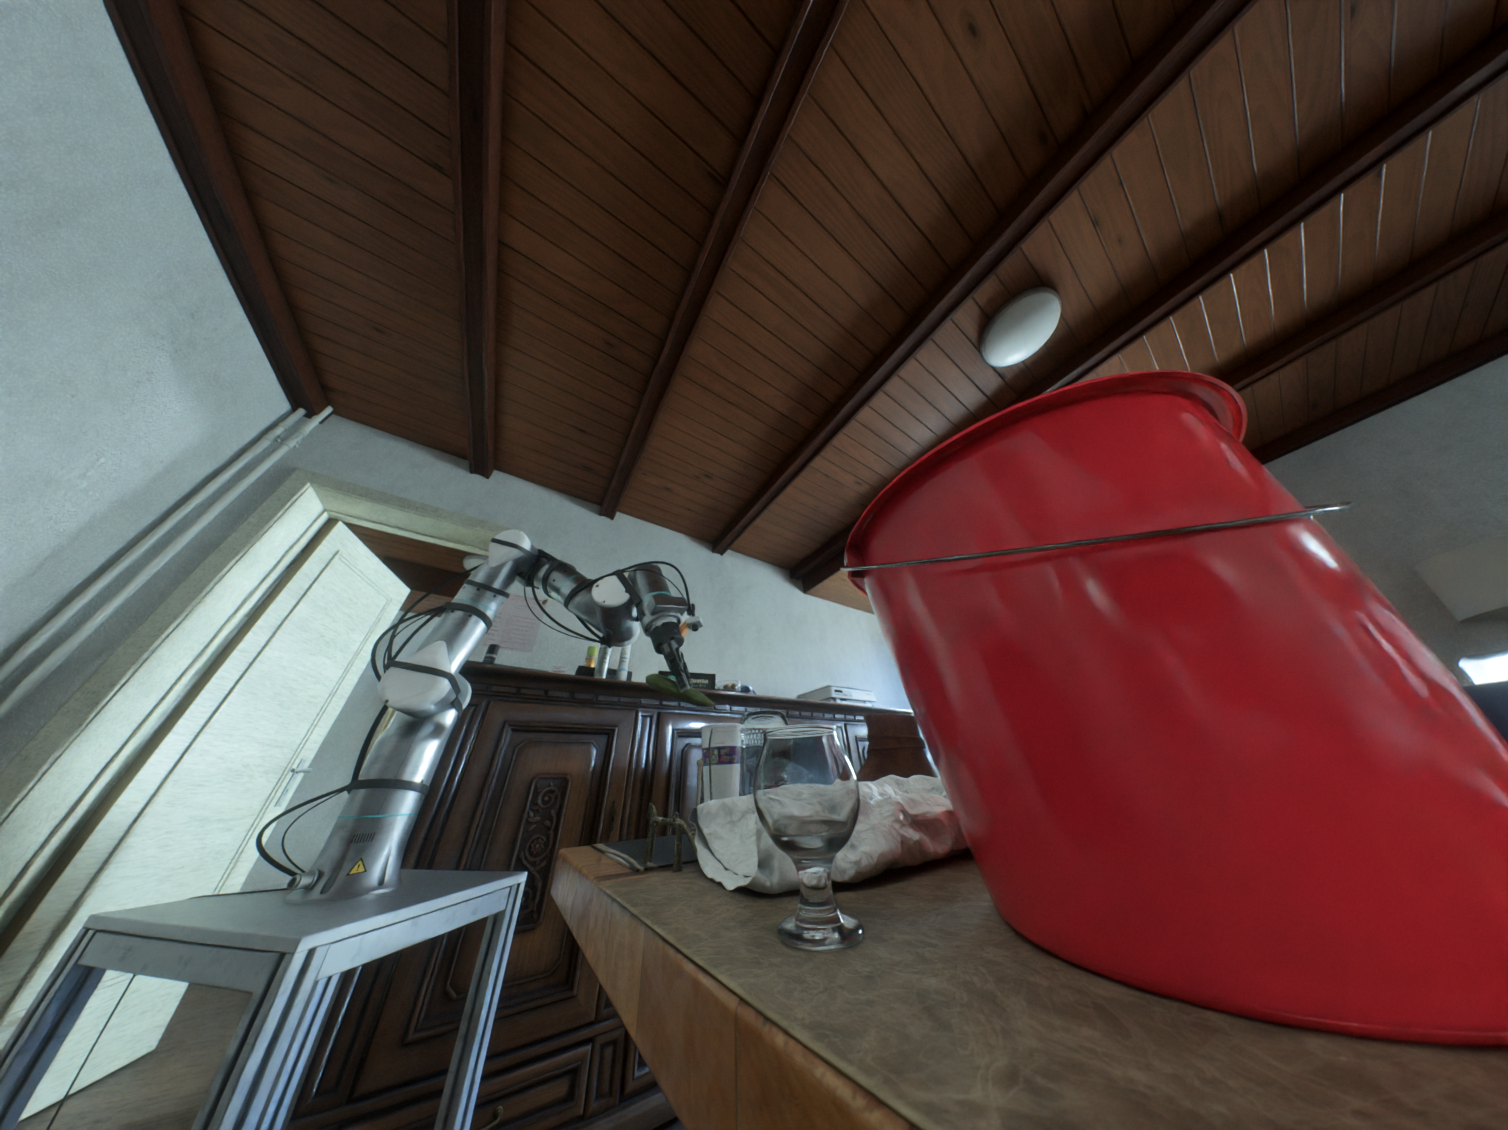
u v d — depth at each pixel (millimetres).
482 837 981
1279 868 102
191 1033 1246
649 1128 870
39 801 846
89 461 939
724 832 365
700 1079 134
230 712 1298
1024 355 1499
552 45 851
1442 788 97
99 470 966
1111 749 133
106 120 770
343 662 1806
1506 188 1107
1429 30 846
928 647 209
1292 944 97
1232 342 1546
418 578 2718
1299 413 1886
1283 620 123
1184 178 1094
